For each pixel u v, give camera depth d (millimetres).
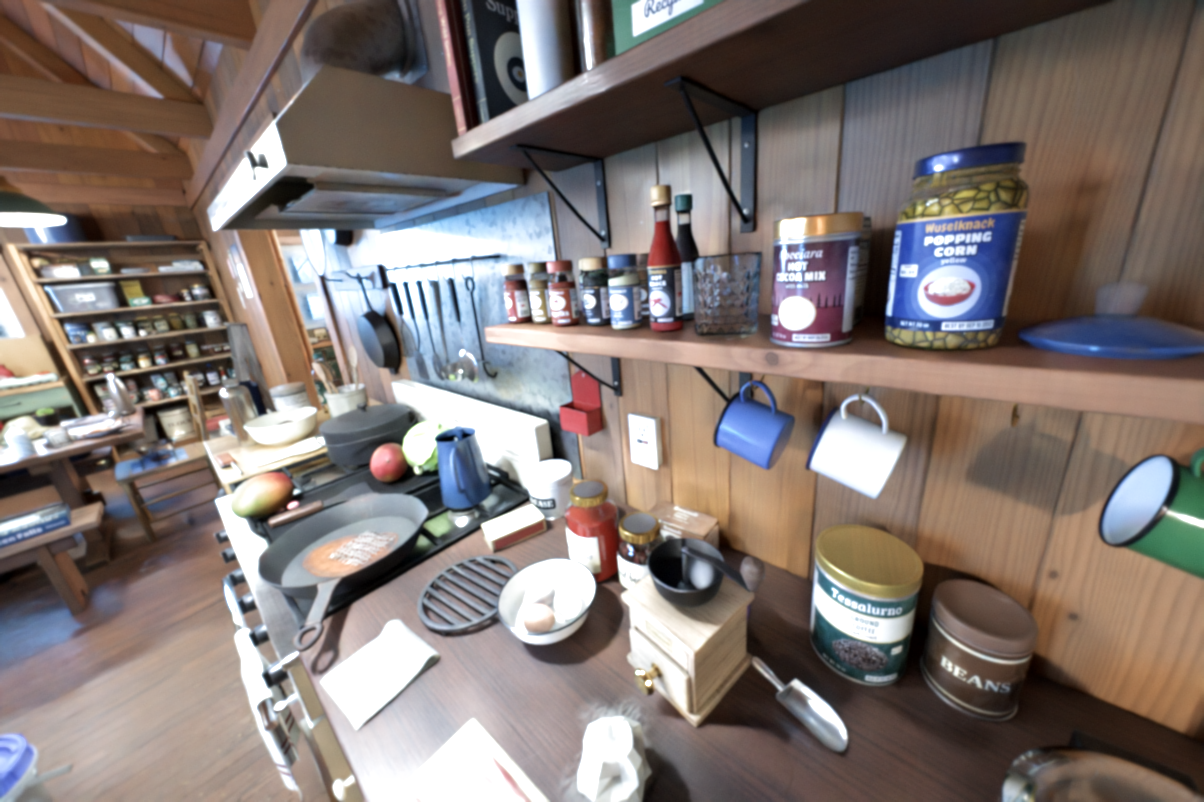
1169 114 372
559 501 970
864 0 337
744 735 510
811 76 481
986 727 496
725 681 564
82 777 1371
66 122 2353
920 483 584
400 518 1025
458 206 1140
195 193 3812
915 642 607
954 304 348
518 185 937
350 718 567
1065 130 412
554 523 962
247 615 1998
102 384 3993
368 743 537
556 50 615
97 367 3913
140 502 2772
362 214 1227
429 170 781
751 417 544
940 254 344
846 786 454
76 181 3823
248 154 662
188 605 2096
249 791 1293
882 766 468
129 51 2508
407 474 1272
